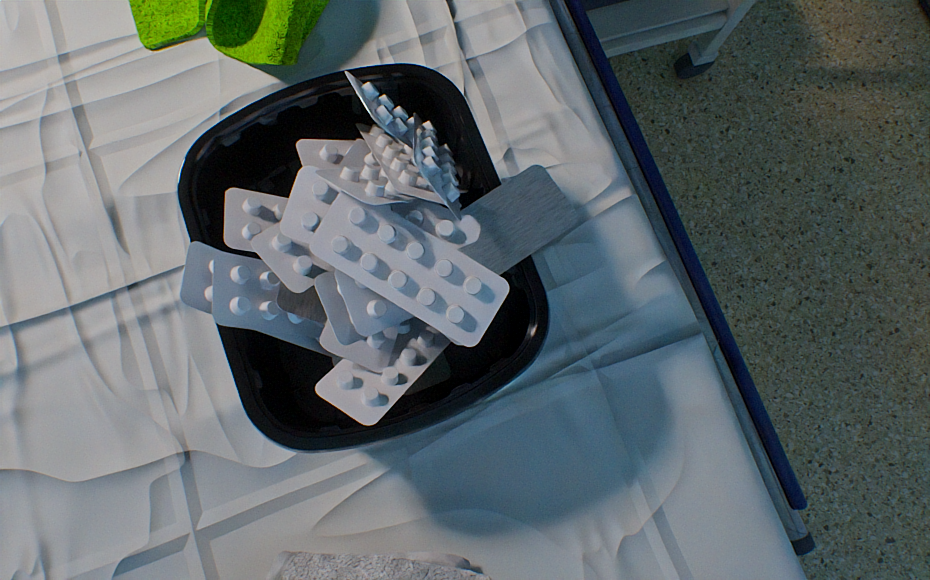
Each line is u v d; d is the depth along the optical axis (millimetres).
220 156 349
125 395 386
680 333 394
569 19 587
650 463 381
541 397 388
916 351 1141
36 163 412
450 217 321
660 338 391
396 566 341
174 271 400
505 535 373
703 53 1136
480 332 312
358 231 311
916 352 1141
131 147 415
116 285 398
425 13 435
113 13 433
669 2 1020
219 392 387
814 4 1268
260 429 308
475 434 384
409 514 375
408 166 343
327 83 342
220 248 343
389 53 429
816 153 1209
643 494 378
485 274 312
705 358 396
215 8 403
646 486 379
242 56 422
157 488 376
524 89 425
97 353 390
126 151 415
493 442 383
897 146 1214
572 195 410
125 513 373
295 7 397
